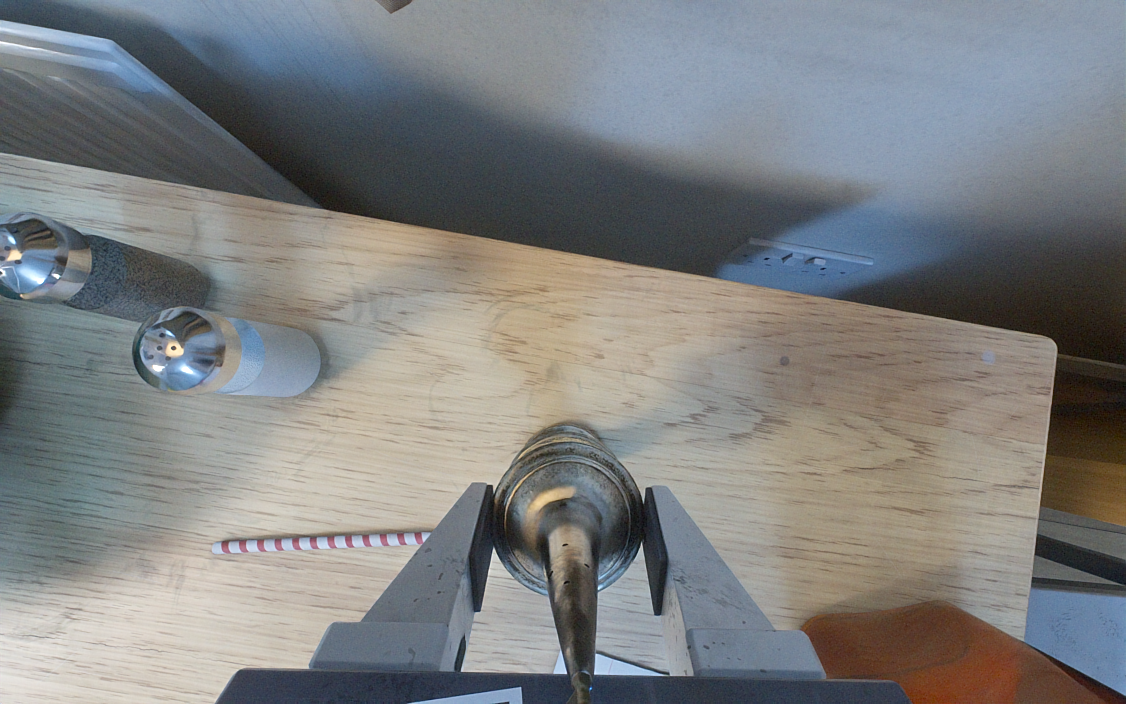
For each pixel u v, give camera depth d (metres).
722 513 0.267
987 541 0.269
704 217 0.541
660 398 0.270
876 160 0.378
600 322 0.271
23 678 0.255
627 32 0.291
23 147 0.514
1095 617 0.433
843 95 0.313
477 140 0.455
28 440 0.261
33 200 0.268
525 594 0.262
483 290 0.271
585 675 0.071
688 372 0.271
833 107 0.326
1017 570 0.269
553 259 0.273
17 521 0.259
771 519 0.268
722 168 0.429
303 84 0.410
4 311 0.265
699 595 0.125
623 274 0.273
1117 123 0.297
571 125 0.402
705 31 0.280
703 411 0.270
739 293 0.274
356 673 0.093
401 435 0.266
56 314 0.265
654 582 0.146
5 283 0.183
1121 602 0.434
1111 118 0.293
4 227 0.181
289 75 0.400
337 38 0.343
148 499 0.261
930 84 0.291
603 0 0.271
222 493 0.262
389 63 0.361
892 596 0.267
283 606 0.259
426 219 0.721
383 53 0.351
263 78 0.412
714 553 0.138
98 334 0.265
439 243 0.272
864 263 0.573
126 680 0.256
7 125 0.461
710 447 0.269
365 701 0.088
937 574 0.268
